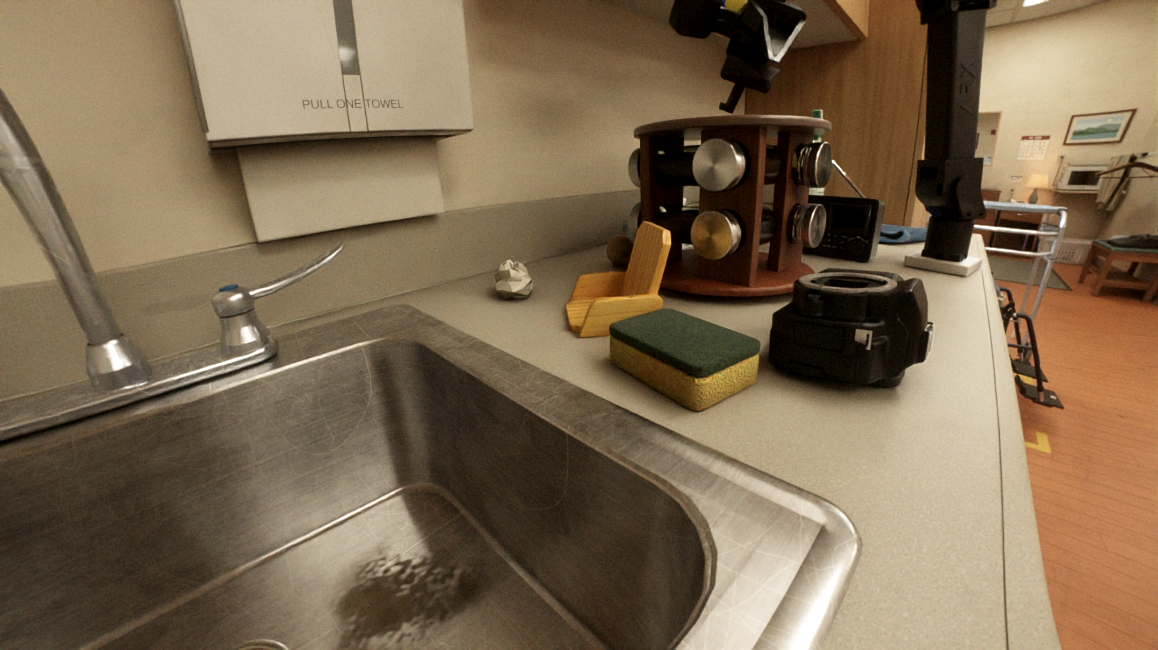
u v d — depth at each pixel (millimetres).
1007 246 4550
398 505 401
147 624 262
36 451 218
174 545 279
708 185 397
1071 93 3769
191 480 285
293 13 319
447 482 413
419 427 408
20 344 286
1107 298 2807
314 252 456
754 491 178
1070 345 2079
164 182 348
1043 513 1051
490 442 314
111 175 316
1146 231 3023
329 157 423
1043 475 1191
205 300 385
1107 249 2812
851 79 916
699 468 196
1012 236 4495
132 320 340
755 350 259
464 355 337
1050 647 101
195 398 284
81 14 281
